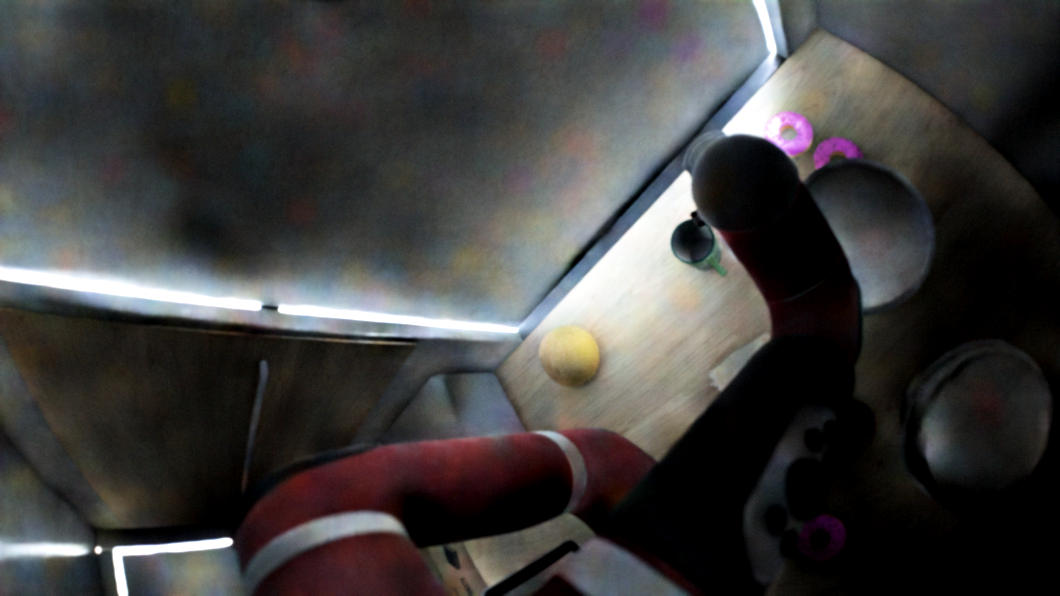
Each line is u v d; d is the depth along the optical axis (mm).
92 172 232
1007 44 163
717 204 253
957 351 326
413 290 731
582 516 419
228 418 623
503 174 617
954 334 386
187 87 258
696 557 115
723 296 697
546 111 552
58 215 221
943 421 284
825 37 543
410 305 762
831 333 204
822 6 481
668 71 586
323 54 328
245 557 121
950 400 282
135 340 370
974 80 271
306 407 746
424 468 231
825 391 167
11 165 135
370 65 369
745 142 230
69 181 213
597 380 868
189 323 425
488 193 635
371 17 323
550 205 738
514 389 1036
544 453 348
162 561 746
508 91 493
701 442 167
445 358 898
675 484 150
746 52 617
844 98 531
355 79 373
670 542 124
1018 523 218
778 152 224
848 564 439
